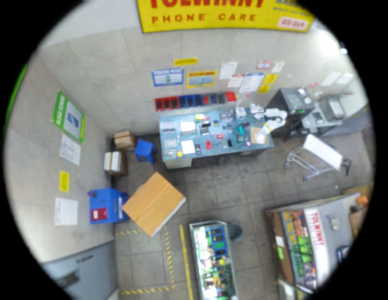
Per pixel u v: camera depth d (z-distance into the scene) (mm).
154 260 2834
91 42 1509
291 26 1552
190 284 2709
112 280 2477
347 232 1765
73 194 1950
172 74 2134
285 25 1543
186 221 3093
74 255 1709
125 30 1475
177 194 2502
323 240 1765
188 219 3107
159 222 2355
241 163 3530
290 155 3262
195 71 2144
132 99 2474
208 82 2375
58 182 1703
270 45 1862
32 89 1390
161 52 1795
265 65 2177
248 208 3207
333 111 2851
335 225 1765
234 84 2489
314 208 1912
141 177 3360
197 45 1774
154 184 2543
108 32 1455
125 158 3417
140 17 1335
